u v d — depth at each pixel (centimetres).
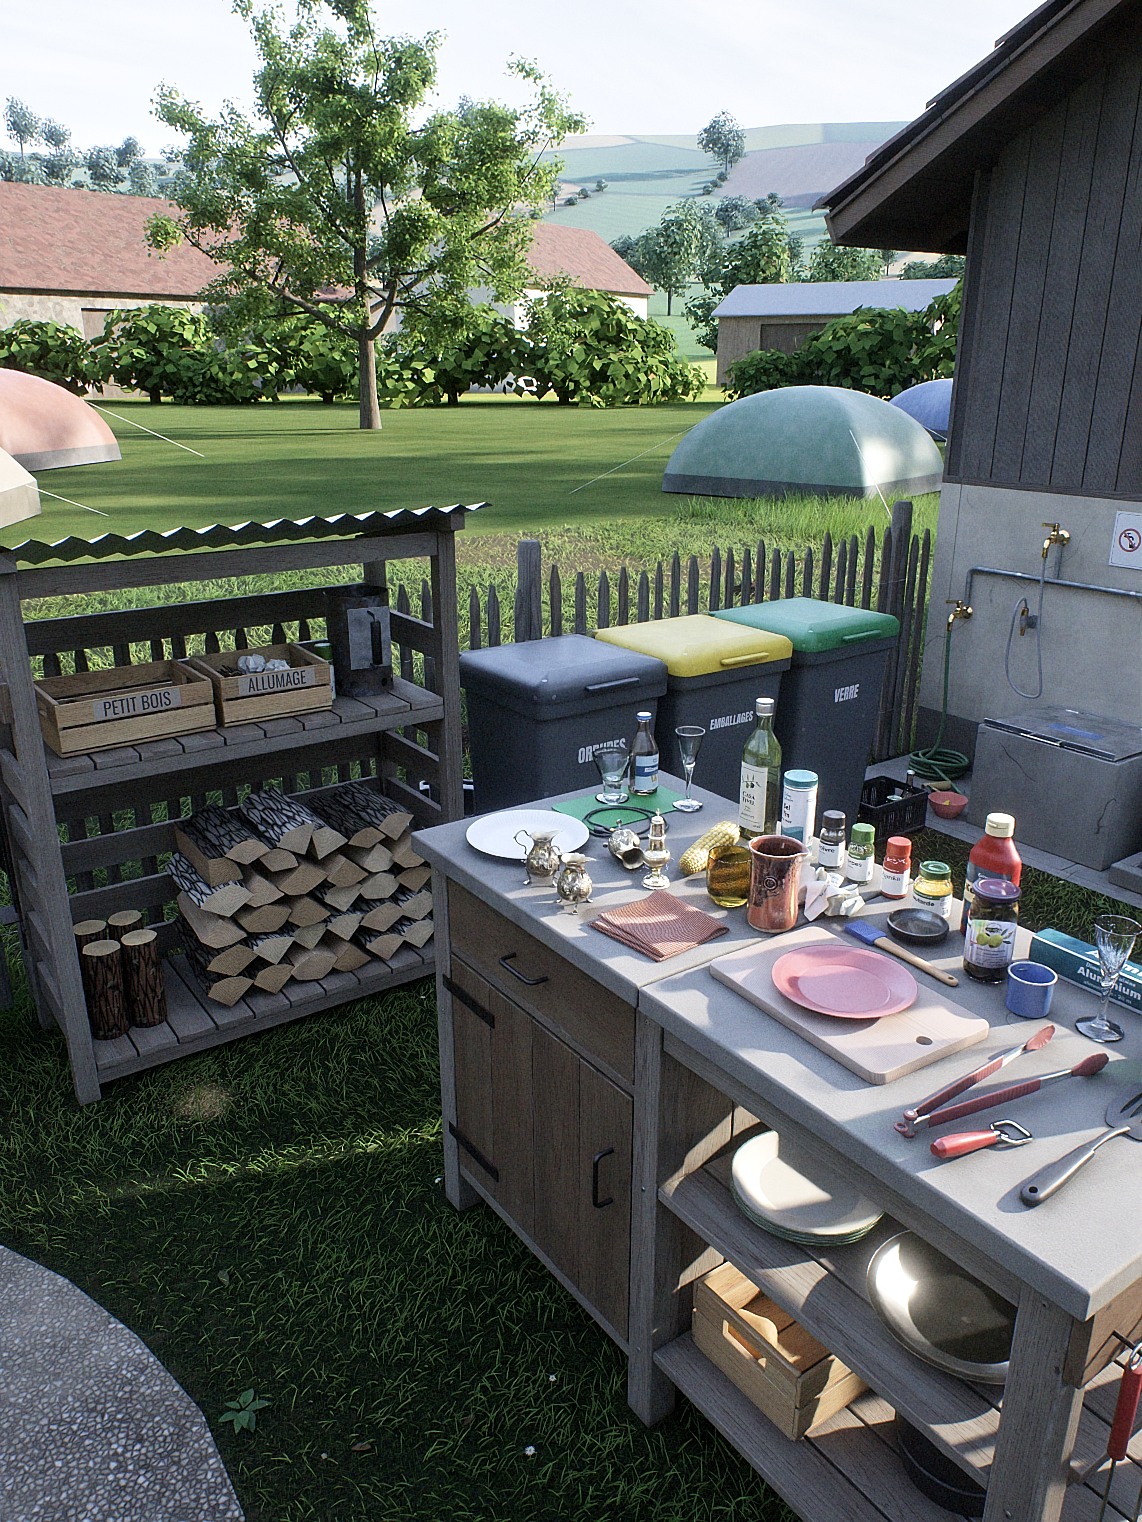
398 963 323.8
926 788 471.0
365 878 318.5
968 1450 134.9
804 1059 148.1
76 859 304.2
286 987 311.5
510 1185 220.5
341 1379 202.3
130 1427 194.3
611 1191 189.1
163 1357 208.3
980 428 461.7
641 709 337.6
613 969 170.0
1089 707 446.6
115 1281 225.3
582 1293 204.7
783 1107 143.4
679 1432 193.6
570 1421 193.8
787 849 182.4
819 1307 155.3
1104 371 416.0
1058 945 166.9
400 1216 242.5
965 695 492.8
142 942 286.0
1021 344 440.3
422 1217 242.2
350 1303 220.2
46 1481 184.9
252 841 291.1
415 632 315.2
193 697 273.5
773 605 405.8
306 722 285.3
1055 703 456.6
